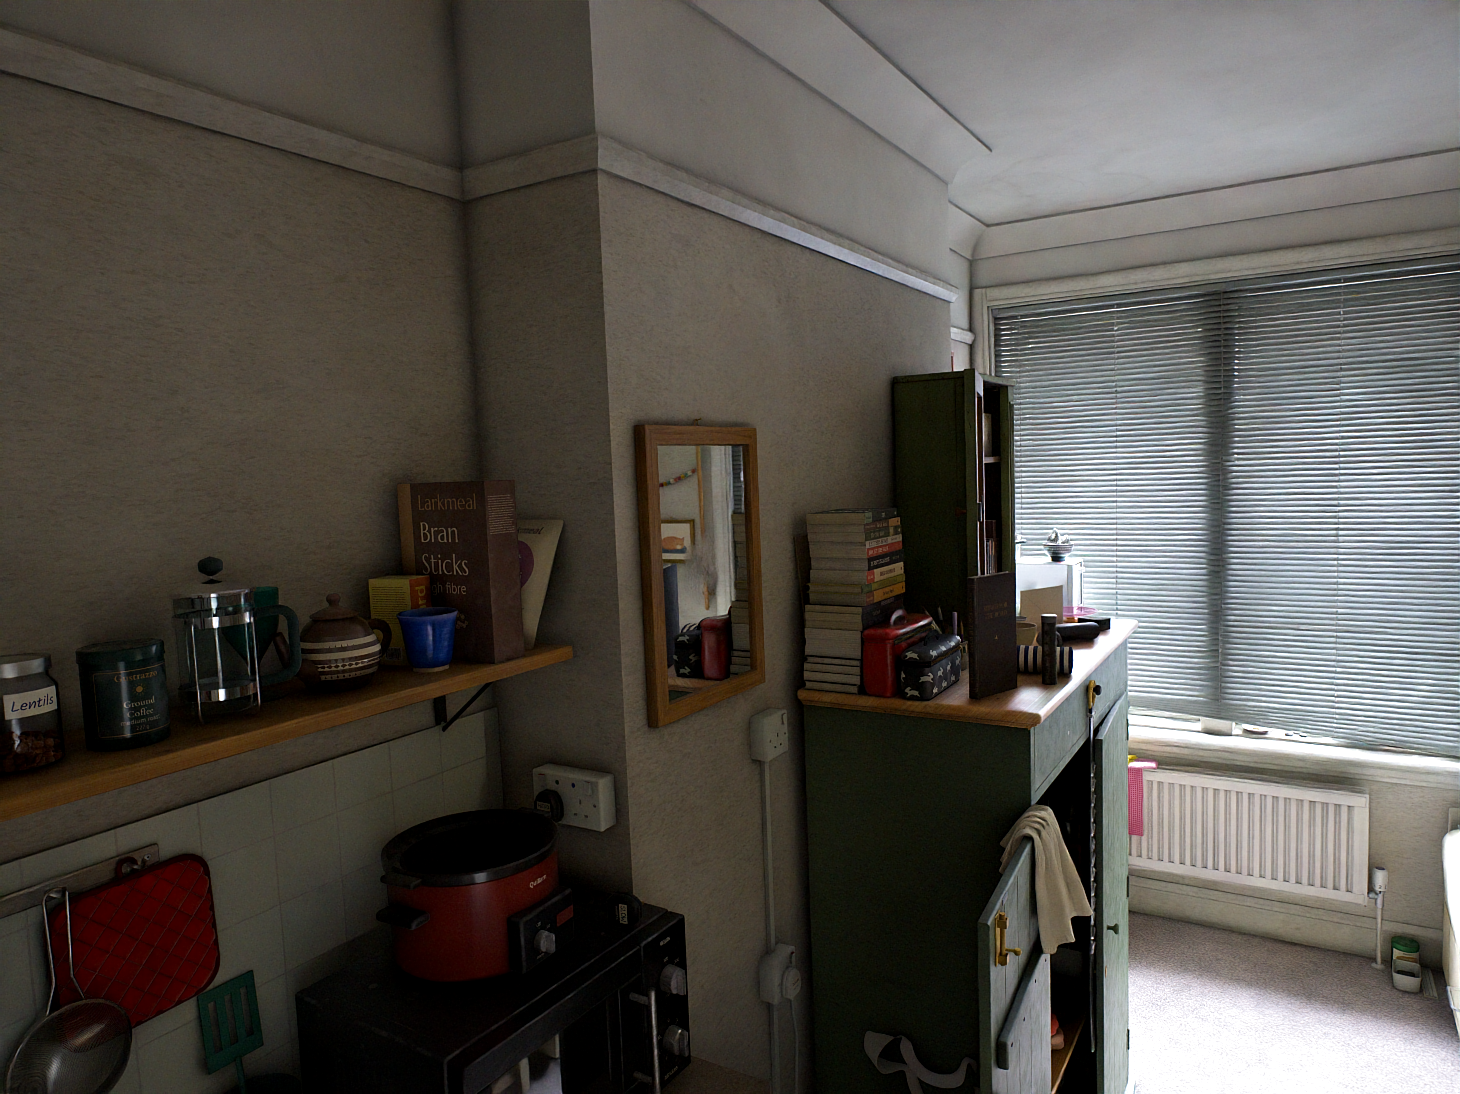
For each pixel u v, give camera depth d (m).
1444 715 3.287
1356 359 3.327
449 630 1.380
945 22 2.021
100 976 1.132
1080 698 2.140
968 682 2.000
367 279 1.465
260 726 1.105
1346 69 2.360
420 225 1.549
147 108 1.180
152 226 1.195
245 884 1.300
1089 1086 2.700
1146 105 2.554
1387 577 3.334
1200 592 3.642
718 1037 1.809
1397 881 3.386
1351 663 3.420
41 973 1.093
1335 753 3.407
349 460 1.442
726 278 1.799
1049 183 3.255
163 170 1.206
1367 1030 3.010
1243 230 3.443
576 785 1.568
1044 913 1.638
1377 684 3.382
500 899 1.265
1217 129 2.768
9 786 0.915
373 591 1.436
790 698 2.038
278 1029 1.345
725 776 1.818
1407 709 3.347
